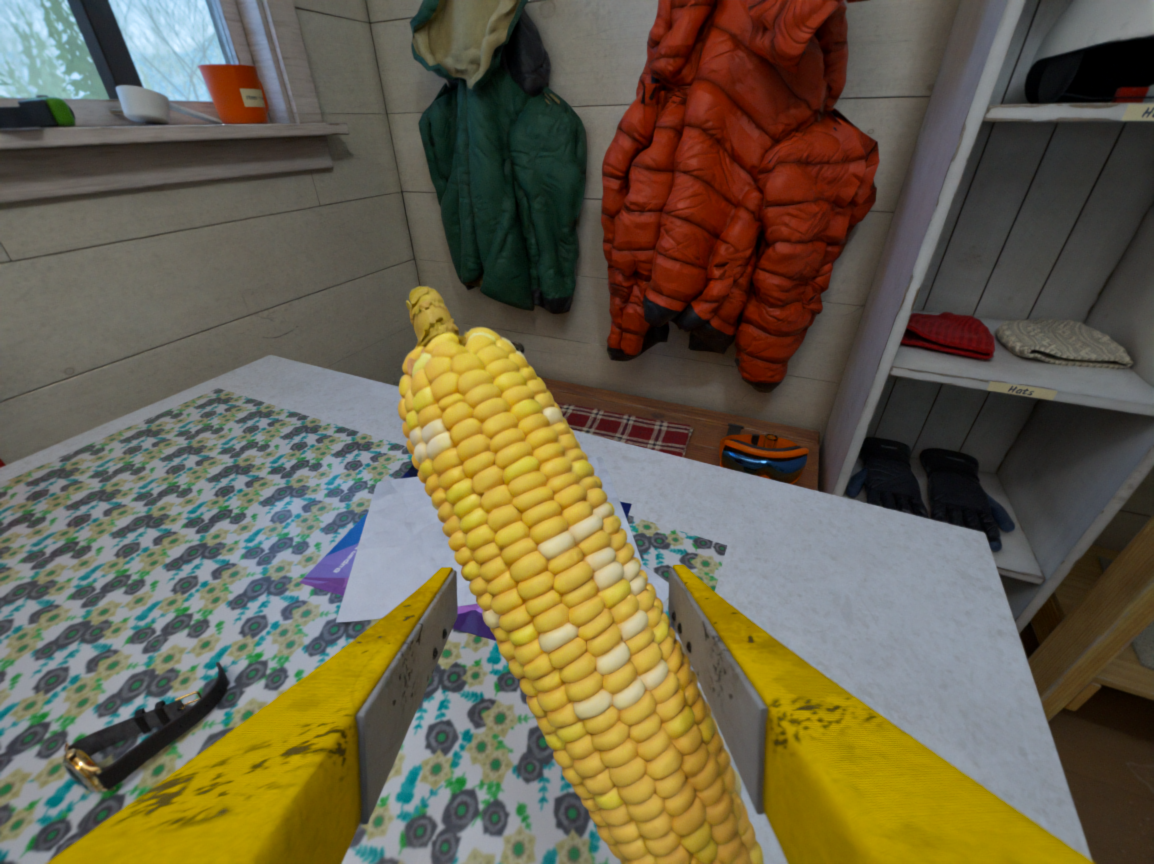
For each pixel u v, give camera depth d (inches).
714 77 32.96
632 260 40.57
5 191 27.70
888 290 33.30
